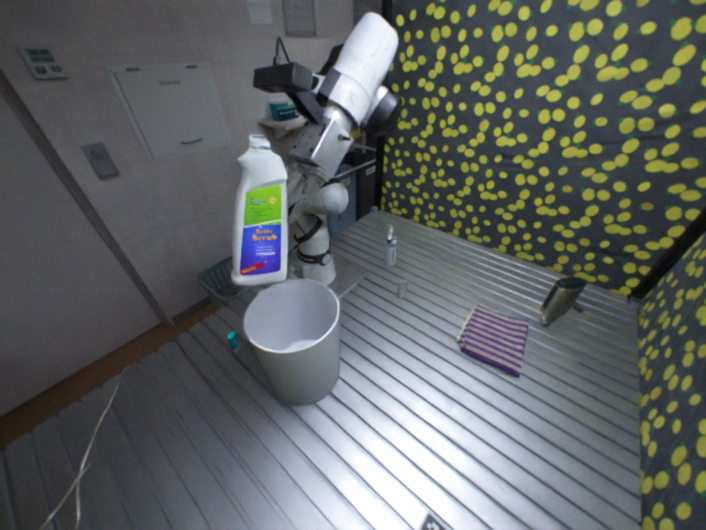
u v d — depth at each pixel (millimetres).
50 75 1033
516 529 519
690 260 779
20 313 1298
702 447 478
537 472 588
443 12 926
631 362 793
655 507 512
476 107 1002
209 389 733
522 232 1116
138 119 1283
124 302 1631
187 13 1288
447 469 592
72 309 1448
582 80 801
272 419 674
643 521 522
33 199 1190
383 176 1412
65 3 1012
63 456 614
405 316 928
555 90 847
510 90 916
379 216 1472
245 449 623
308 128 479
